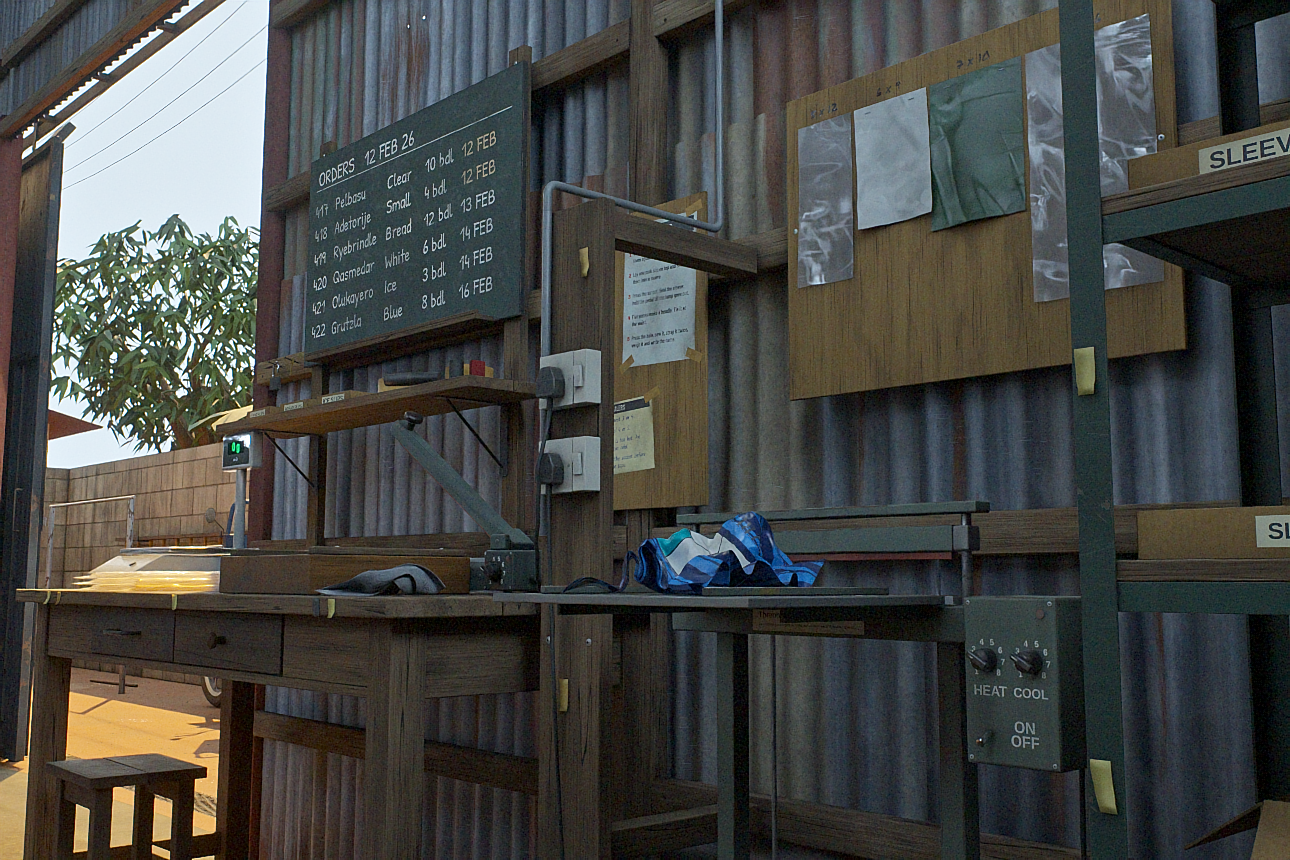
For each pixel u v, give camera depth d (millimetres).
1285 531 1190
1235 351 1615
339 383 3641
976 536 1619
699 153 2617
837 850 2133
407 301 3197
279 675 2260
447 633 2053
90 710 8424
